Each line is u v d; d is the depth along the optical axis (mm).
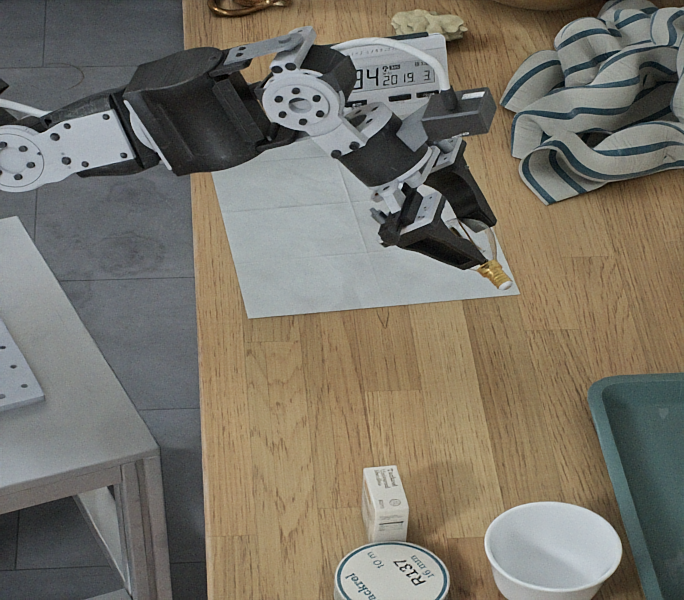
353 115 1409
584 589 1257
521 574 1324
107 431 1972
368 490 1318
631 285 1566
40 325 2091
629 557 1347
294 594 1315
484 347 1506
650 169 1661
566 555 1333
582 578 1321
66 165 1402
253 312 1531
